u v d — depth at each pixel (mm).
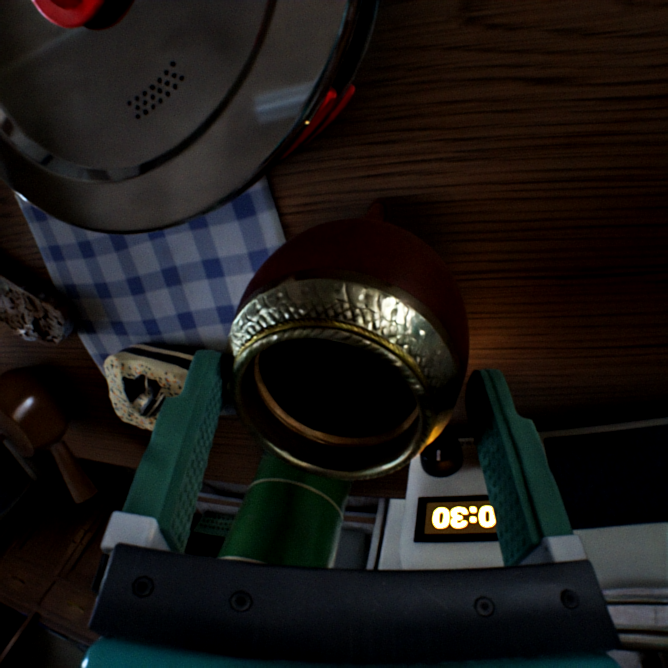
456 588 78
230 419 356
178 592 74
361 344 123
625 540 176
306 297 132
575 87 165
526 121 180
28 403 356
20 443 355
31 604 1343
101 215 148
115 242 281
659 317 212
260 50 105
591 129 172
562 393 259
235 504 1606
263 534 258
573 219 199
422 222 223
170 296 296
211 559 81
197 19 107
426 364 131
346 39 101
